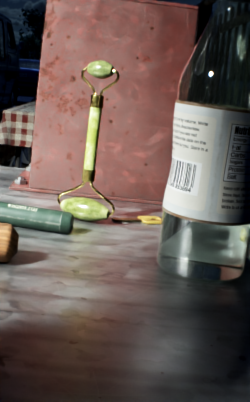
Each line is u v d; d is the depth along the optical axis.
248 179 0.371
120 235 0.476
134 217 0.545
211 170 0.363
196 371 0.257
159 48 0.577
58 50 0.573
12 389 0.223
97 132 0.491
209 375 0.255
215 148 0.359
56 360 0.253
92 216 0.498
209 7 1.939
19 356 0.252
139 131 0.595
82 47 0.573
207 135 0.358
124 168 0.603
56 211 0.459
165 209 0.390
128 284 0.363
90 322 0.299
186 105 0.365
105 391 0.231
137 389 0.236
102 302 0.328
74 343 0.272
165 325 0.306
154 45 0.576
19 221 0.457
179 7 0.568
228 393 0.240
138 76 0.582
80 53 0.575
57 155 0.598
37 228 0.459
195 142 0.364
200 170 0.366
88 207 0.498
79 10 0.565
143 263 0.409
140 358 0.265
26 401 0.216
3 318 0.290
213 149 0.359
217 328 0.309
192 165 0.369
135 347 0.276
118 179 0.606
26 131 2.322
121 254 0.424
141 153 0.600
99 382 0.238
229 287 0.378
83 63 0.577
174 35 0.574
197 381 0.248
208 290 0.368
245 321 0.322
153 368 0.256
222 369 0.262
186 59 0.580
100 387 0.234
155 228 0.513
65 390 0.228
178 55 0.579
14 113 2.308
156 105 0.590
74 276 0.366
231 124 0.354
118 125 0.593
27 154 4.184
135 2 0.565
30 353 0.256
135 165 0.603
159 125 0.595
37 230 0.461
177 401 0.229
